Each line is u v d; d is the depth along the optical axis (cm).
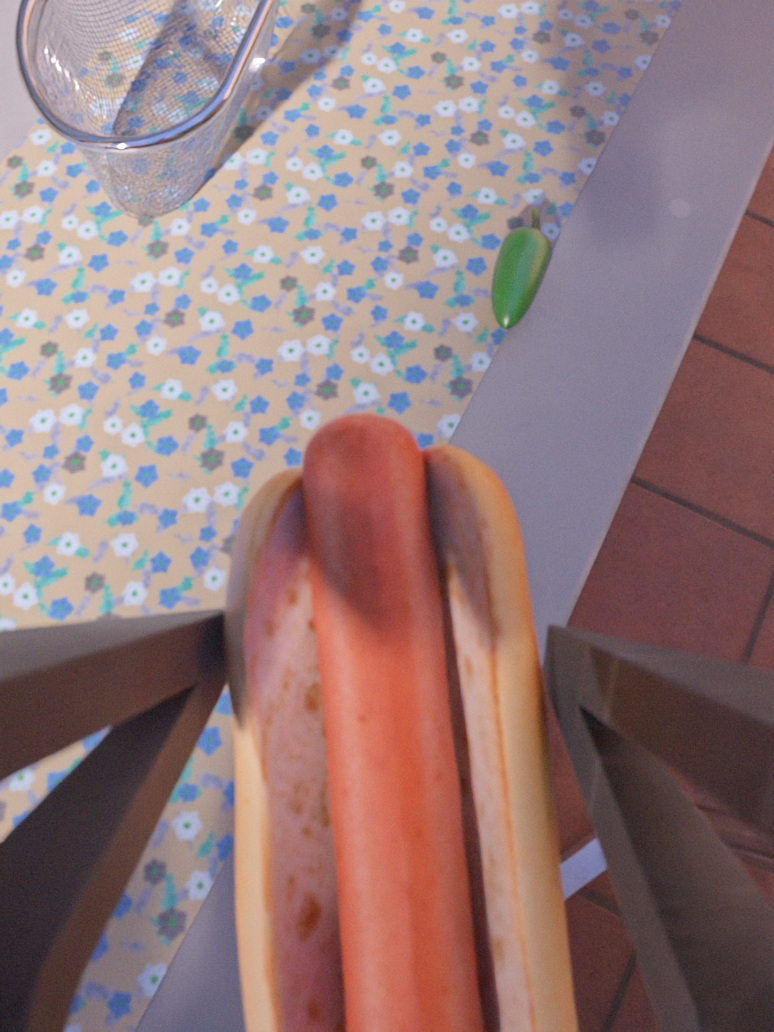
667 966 7.5
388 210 41.4
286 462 36.7
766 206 134.2
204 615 11.0
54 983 7.3
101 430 37.2
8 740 6.2
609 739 10.0
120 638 8.4
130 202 38.8
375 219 41.2
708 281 40.2
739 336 125.7
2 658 6.8
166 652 9.4
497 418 37.6
